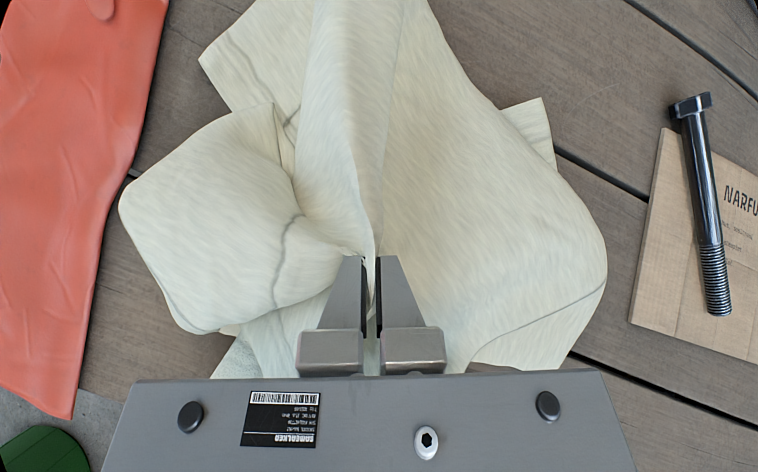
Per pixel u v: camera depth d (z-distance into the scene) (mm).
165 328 201
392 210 192
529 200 192
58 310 185
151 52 191
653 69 256
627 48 251
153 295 200
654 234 254
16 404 870
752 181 271
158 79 198
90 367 194
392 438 81
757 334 275
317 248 136
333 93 147
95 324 194
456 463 78
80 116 188
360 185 136
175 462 77
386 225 190
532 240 189
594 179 248
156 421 82
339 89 146
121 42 186
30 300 185
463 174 197
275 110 204
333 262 140
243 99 202
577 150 245
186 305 152
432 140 209
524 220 189
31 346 185
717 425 273
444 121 213
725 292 248
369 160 145
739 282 270
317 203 178
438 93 217
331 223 164
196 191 148
